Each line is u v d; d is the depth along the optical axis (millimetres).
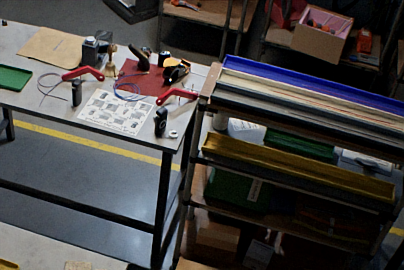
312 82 2291
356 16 4727
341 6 4817
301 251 3037
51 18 4587
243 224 3114
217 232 2989
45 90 2736
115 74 2802
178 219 3338
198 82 2788
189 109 2665
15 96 2707
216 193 2653
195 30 4509
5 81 2771
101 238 3248
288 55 4336
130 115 2633
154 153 3662
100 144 3704
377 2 4674
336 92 2271
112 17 4603
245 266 2981
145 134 2558
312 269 2971
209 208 2642
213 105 2210
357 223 2578
